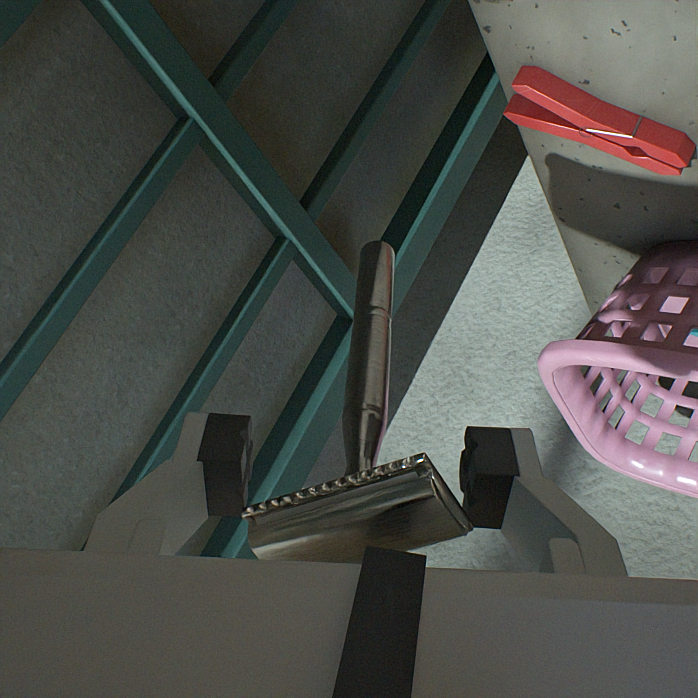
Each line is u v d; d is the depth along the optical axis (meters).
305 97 0.477
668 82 0.267
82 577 0.126
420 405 0.534
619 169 0.316
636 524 0.423
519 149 0.629
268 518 0.160
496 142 0.647
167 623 0.120
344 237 0.531
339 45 0.492
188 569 0.129
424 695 0.113
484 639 0.121
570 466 0.459
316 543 0.157
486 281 0.568
